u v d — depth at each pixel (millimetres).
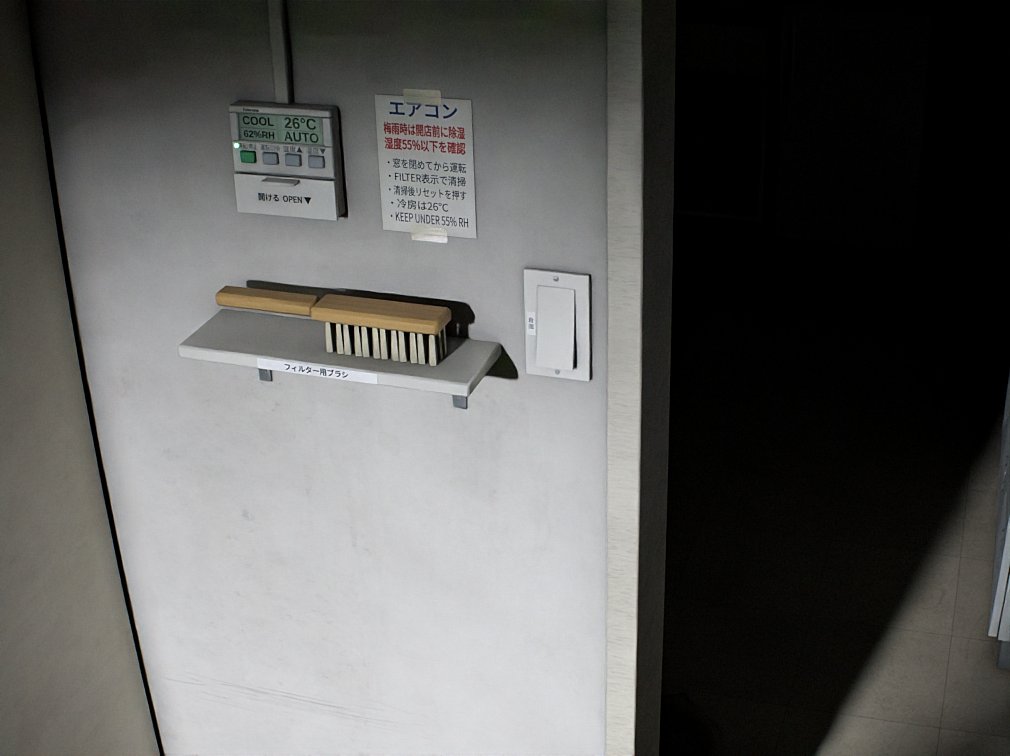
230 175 1538
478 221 1470
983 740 2604
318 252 1545
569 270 1463
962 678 2776
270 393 1649
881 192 4606
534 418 1553
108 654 1835
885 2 4455
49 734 1710
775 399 3860
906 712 2693
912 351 4104
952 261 4703
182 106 1518
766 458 3582
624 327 1460
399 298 1539
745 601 3044
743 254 4777
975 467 3512
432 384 1452
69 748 1757
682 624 2978
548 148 1411
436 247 1498
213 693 1908
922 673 2798
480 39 1383
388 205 1493
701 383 3952
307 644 1808
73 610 1746
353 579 1734
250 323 1580
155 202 1584
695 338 4207
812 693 2759
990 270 4499
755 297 4462
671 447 3643
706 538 3267
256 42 1458
